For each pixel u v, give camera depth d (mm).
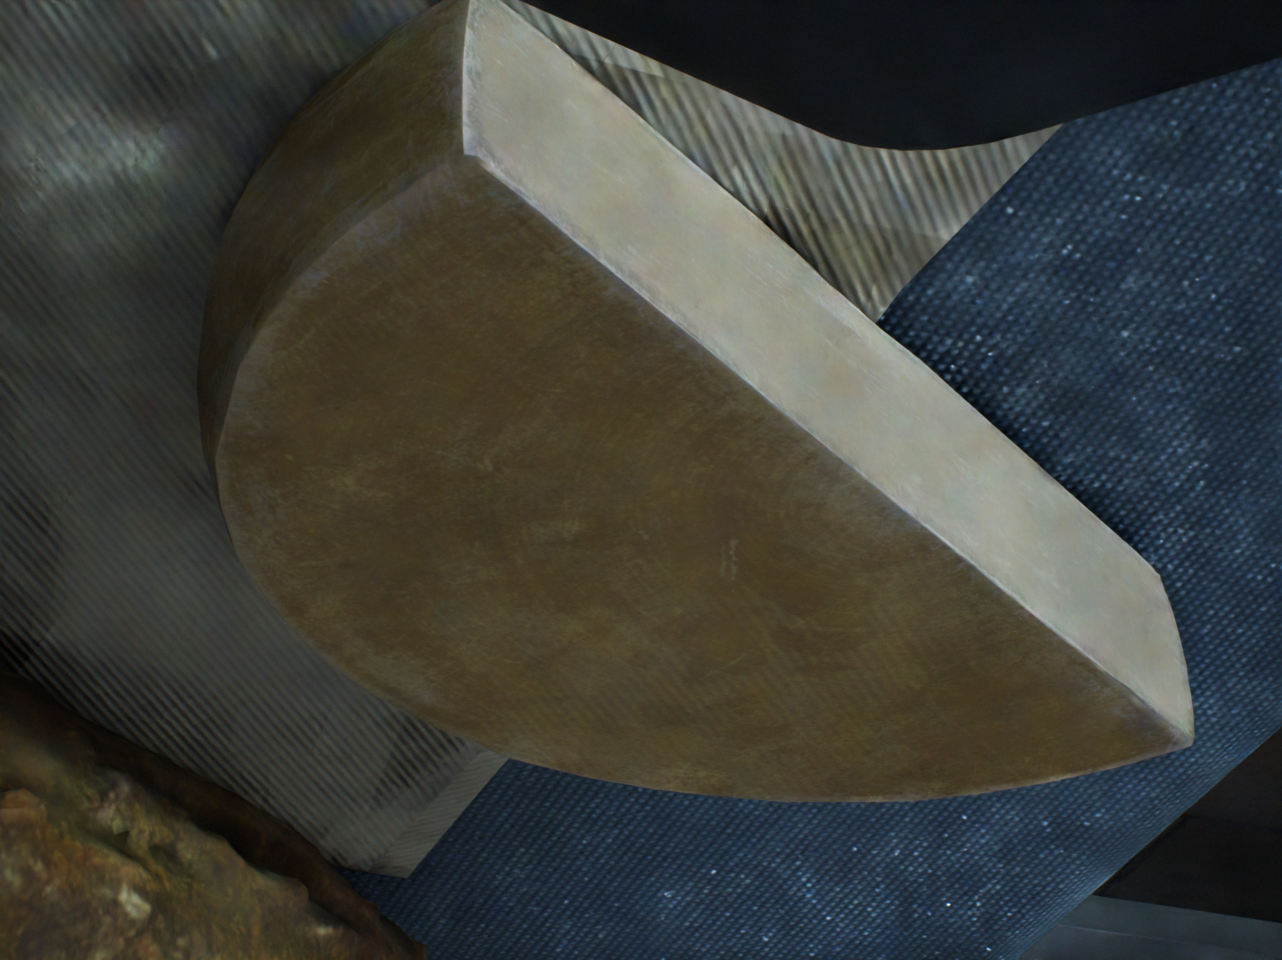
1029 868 430
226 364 283
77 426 327
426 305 273
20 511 340
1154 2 91
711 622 318
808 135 295
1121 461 348
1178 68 95
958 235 313
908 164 299
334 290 271
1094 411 340
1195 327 328
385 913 429
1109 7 92
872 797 353
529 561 307
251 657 367
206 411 292
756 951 446
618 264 271
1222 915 2098
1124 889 2274
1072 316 325
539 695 329
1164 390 337
